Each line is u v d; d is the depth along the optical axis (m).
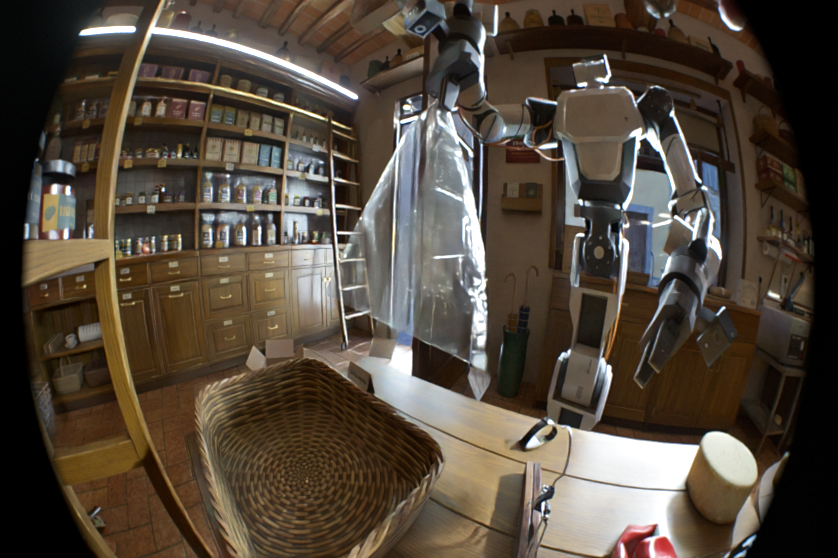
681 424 0.845
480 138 0.648
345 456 0.326
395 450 0.319
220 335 1.564
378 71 2.317
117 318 0.155
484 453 0.354
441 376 1.634
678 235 0.248
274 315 2.029
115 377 0.140
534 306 1.828
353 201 2.887
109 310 0.138
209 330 1.473
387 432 0.330
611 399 1.202
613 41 1.019
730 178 0.705
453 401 0.500
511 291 1.930
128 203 0.854
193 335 1.348
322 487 0.263
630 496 0.200
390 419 0.326
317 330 2.483
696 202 0.295
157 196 1.098
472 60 0.306
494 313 2.031
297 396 0.423
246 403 0.341
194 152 1.317
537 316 1.819
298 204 2.348
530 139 0.724
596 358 0.564
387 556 0.190
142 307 0.952
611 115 0.437
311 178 2.393
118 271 0.753
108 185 0.118
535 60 1.538
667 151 0.366
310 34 1.943
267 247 1.872
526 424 0.416
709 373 0.725
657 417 0.980
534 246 1.788
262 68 1.602
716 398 0.660
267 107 1.793
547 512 0.171
